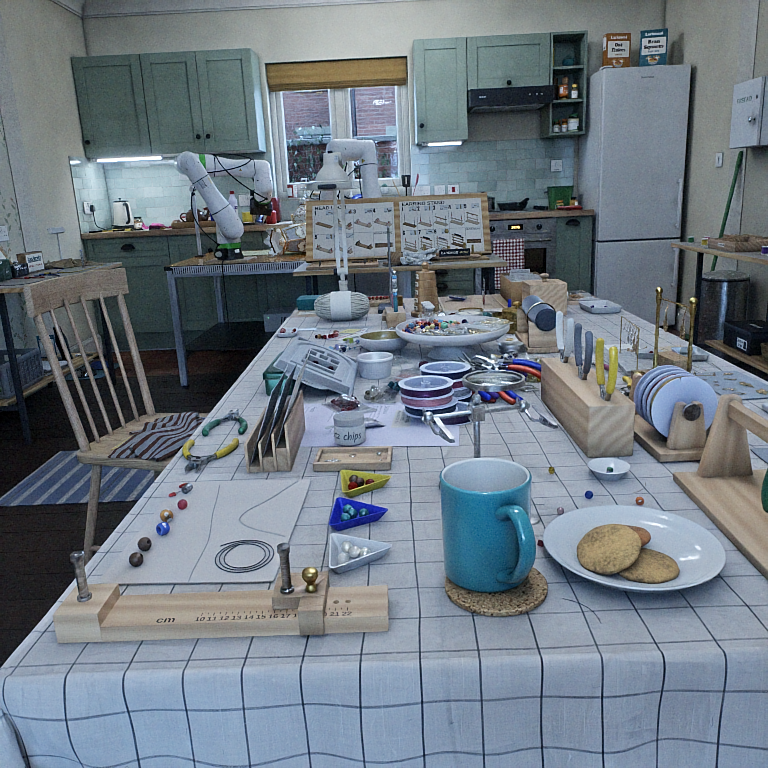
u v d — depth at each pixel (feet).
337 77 17.901
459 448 3.161
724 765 1.789
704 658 1.715
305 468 3.015
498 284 16.842
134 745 1.797
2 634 6.190
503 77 16.820
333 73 17.879
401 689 1.730
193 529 2.482
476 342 4.567
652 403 2.922
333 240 11.796
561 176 18.378
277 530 2.446
